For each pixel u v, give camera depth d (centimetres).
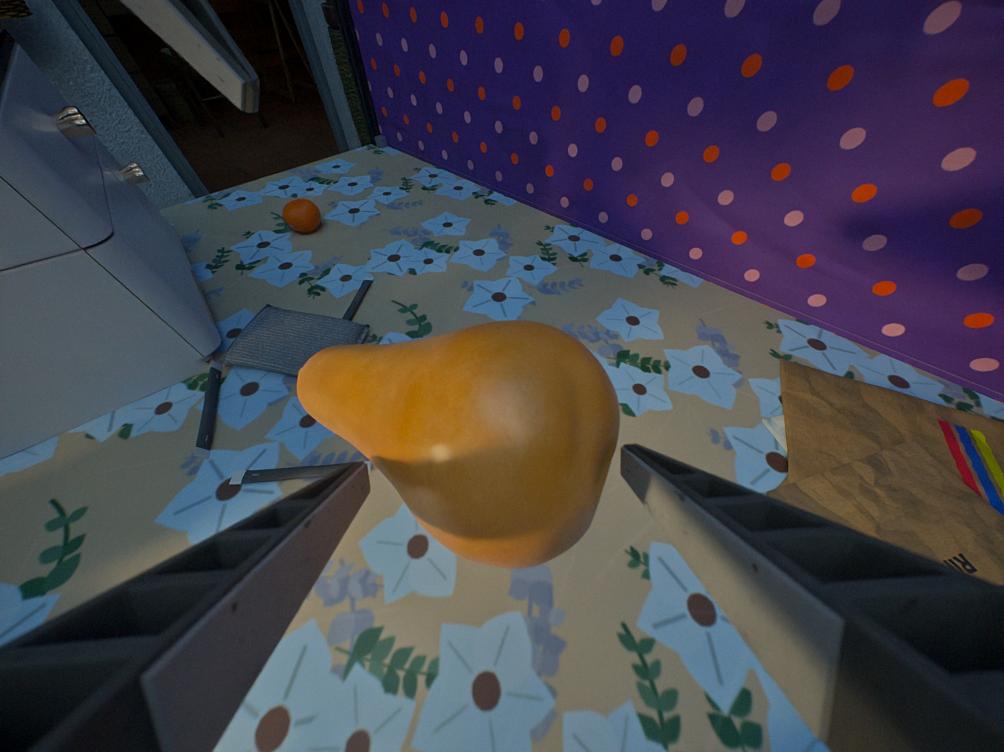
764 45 29.1
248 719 19.0
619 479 27.5
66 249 23.2
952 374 33.5
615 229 48.3
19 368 25.5
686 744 18.5
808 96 29.1
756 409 31.8
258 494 26.6
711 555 5.7
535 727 18.8
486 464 6.4
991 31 22.4
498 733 18.7
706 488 7.2
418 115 61.0
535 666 20.4
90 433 29.9
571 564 23.7
